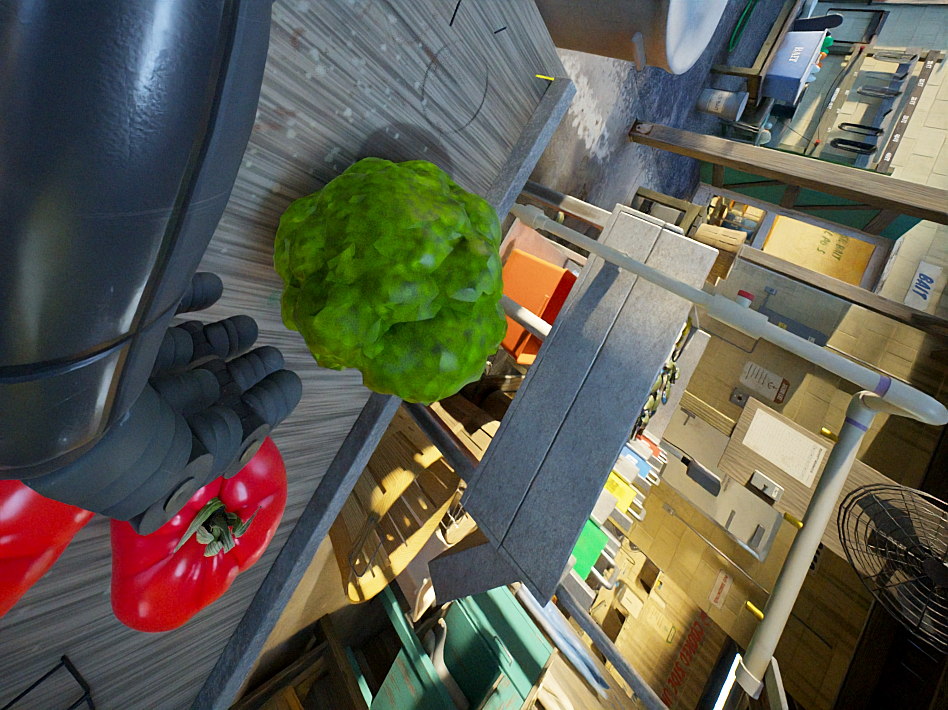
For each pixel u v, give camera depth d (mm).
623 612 7137
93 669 262
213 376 108
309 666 1971
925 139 4666
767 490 1960
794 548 672
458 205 204
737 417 4548
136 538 195
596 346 760
